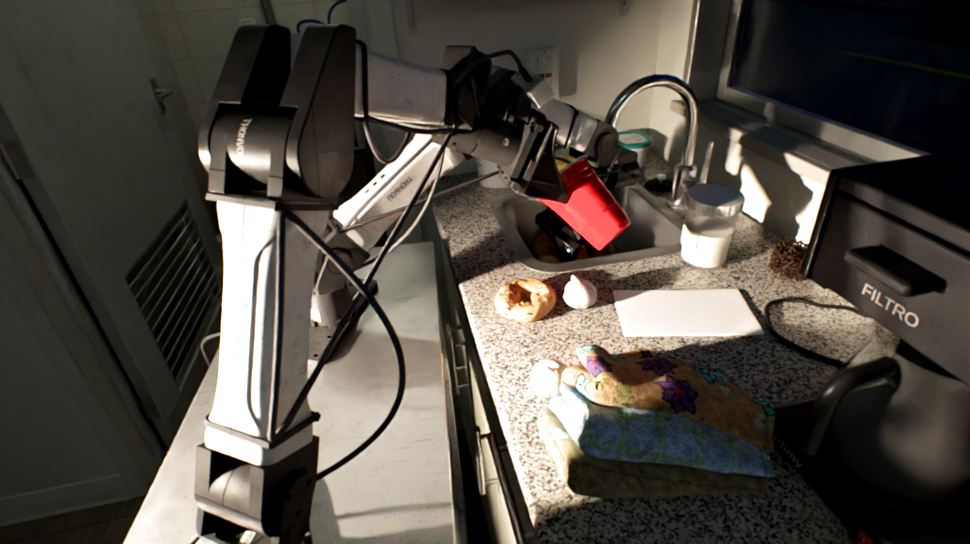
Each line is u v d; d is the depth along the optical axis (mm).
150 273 1909
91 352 1404
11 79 1186
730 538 488
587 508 521
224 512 397
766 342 715
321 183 373
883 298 404
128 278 1751
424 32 1147
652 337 737
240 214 373
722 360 690
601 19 1215
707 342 722
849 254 395
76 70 1428
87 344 1392
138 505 1578
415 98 518
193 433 619
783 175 936
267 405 385
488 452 1068
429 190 1231
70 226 1319
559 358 710
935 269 361
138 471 1554
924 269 368
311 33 369
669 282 851
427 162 734
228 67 386
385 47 1133
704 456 520
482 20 1160
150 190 1740
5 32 1187
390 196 729
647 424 533
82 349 1368
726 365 681
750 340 720
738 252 918
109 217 1490
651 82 934
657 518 508
